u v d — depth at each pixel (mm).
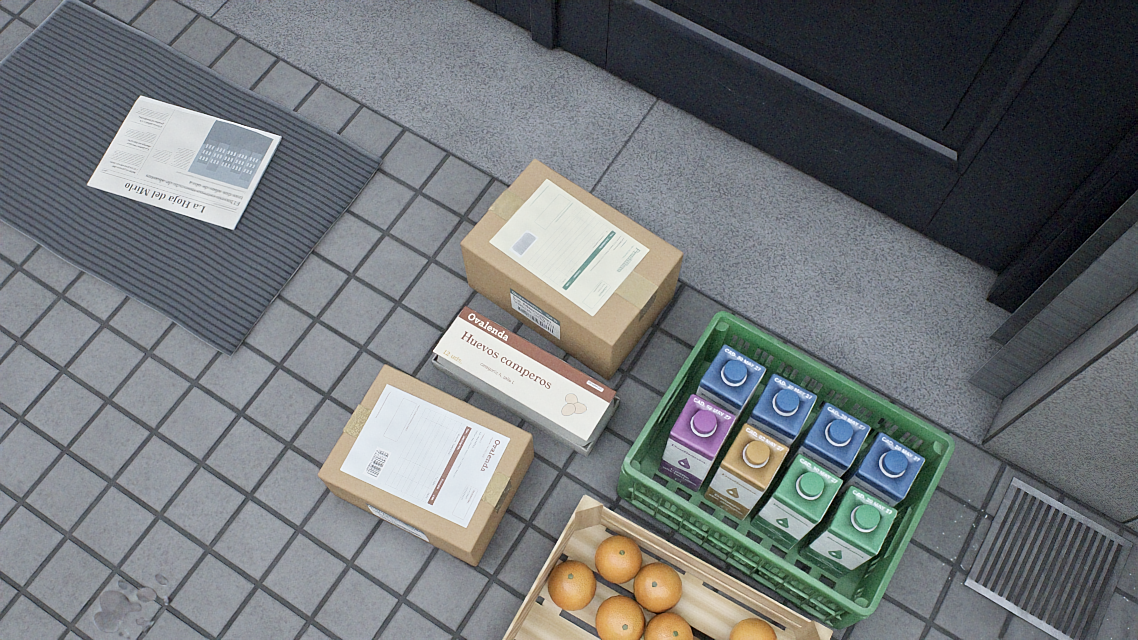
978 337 1719
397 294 1742
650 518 1591
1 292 1738
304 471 1616
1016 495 1608
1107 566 1562
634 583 1499
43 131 1862
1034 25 1324
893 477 1397
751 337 1550
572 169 1845
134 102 1889
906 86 1530
